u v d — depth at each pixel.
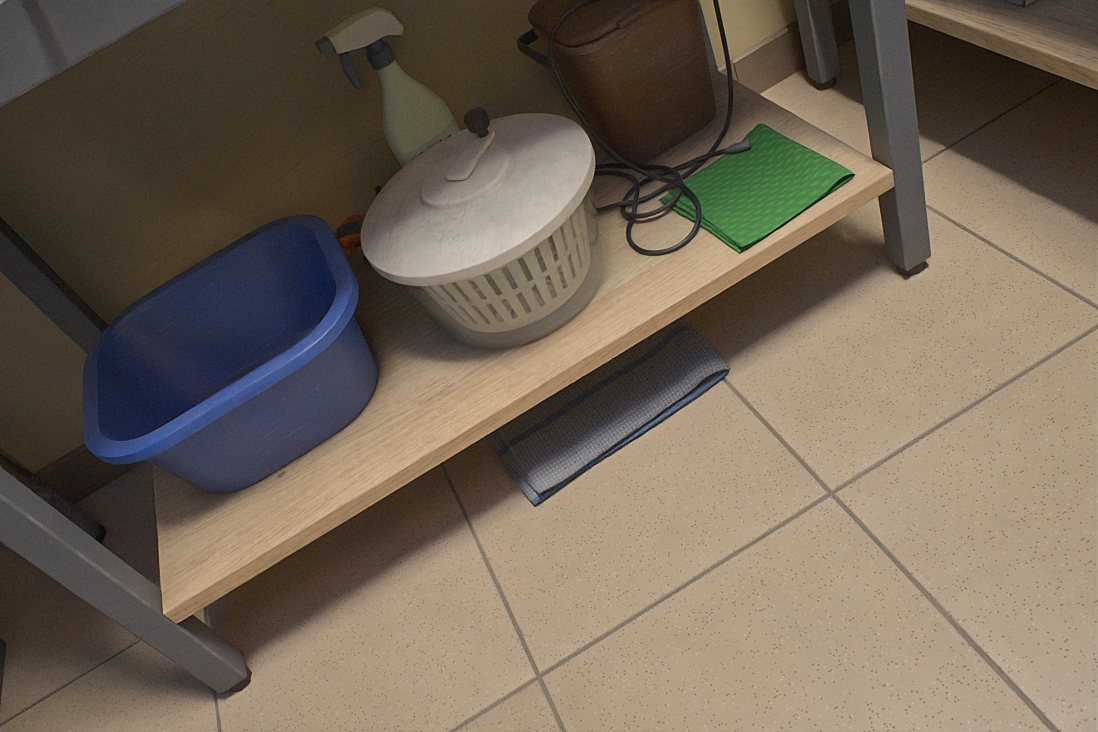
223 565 0.878
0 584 1.255
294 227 1.019
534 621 0.891
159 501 0.985
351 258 1.185
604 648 0.843
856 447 0.889
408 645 0.928
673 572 0.870
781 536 0.853
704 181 0.997
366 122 1.180
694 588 0.850
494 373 0.921
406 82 1.051
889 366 0.941
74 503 1.319
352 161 1.202
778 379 0.984
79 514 1.209
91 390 0.933
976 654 0.717
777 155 0.978
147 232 1.151
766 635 0.793
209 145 1.120
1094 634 0.695
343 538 1.067
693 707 0.773
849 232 1.099
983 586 0.751
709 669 0.791
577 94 1.065
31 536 0.761
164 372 1.045
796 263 1.097
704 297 0.904
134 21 0.579
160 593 0.884
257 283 1.055
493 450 1.073
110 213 1.120
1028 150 1.080
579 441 1.003
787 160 0.965
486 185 0.866
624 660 0.827
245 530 0.901
